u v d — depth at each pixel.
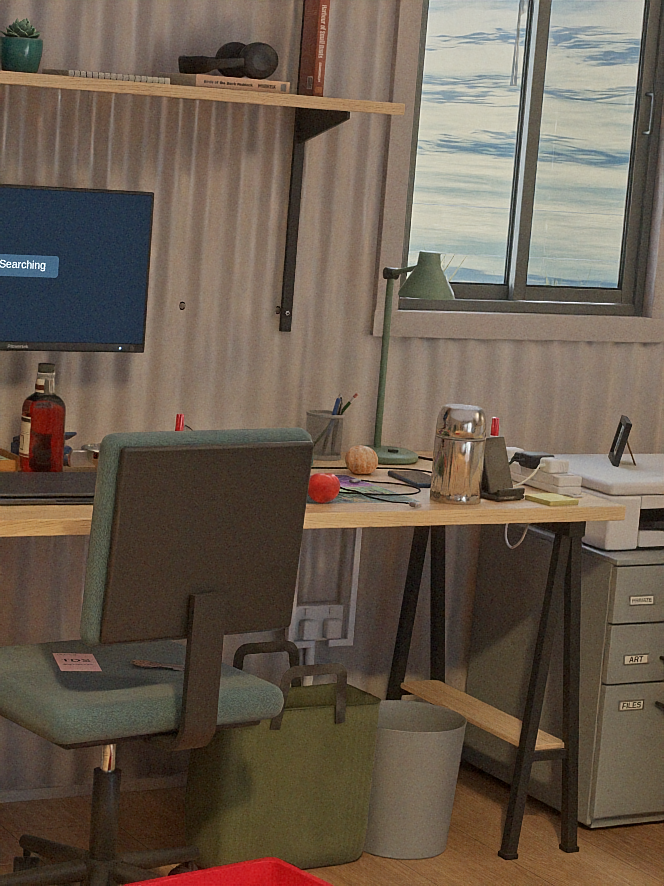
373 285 4.903
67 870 3.944
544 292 5.158
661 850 4.672
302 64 4.614
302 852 4.354
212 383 4.749
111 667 3.935
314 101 4.477
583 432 5.247
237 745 4.223
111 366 4.629
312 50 4.533
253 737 4.239
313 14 4.537
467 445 4.303
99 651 4.042
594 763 4.716
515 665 4.969
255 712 3.871
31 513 3.893
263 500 3.720
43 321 4.338
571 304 5.190
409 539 5.058
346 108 4.515
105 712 3.686
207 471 3.635
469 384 5.049
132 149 4.567
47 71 4.361
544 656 4.497
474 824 4.748
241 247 4.713
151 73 4.548
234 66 4.411
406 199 4.886
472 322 5.020
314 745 4.322
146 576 3.614
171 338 4.671
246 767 4.244
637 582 4.674
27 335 4.327
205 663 3.699
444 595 4.983
